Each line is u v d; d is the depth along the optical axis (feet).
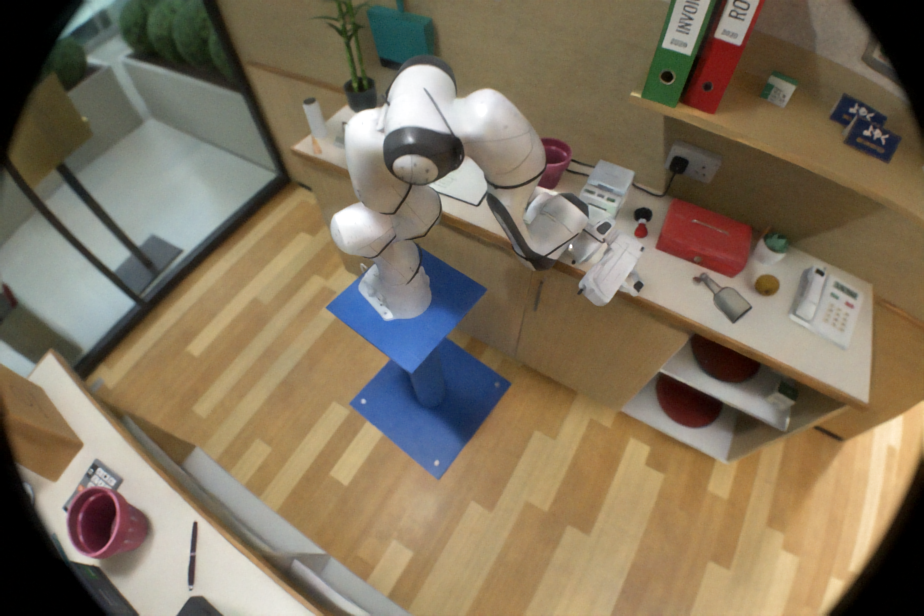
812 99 2.950
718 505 5.356
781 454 5.684
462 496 5.526
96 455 2.813
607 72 3.814
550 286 4.405
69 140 5.270
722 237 3.765
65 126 5.127
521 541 5.211
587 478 5.624
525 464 5.743
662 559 5.029
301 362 6.618
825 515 5.161
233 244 7.993
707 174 3.908
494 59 4.332
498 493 5.541
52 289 7.475
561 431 5.984
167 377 6.469
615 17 3.397
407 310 3.803
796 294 3.677
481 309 5.623
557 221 2.816
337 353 6.699
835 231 3.667
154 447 4.063
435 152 1.931
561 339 5.105
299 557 3.942
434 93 1.989
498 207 2.457
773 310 3.639
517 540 5.219
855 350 3.393
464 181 4.563
